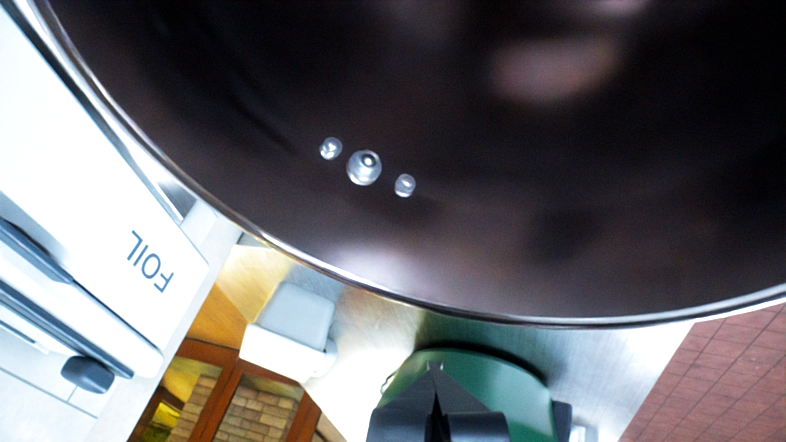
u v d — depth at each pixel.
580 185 0.206
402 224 0.213
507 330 0.779
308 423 4.037
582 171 0.208
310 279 0.835
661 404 2.958
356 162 0.216
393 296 0.199
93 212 0.394
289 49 0.211
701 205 0.166
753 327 2.107
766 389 2.478
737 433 2.978
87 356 0.431
